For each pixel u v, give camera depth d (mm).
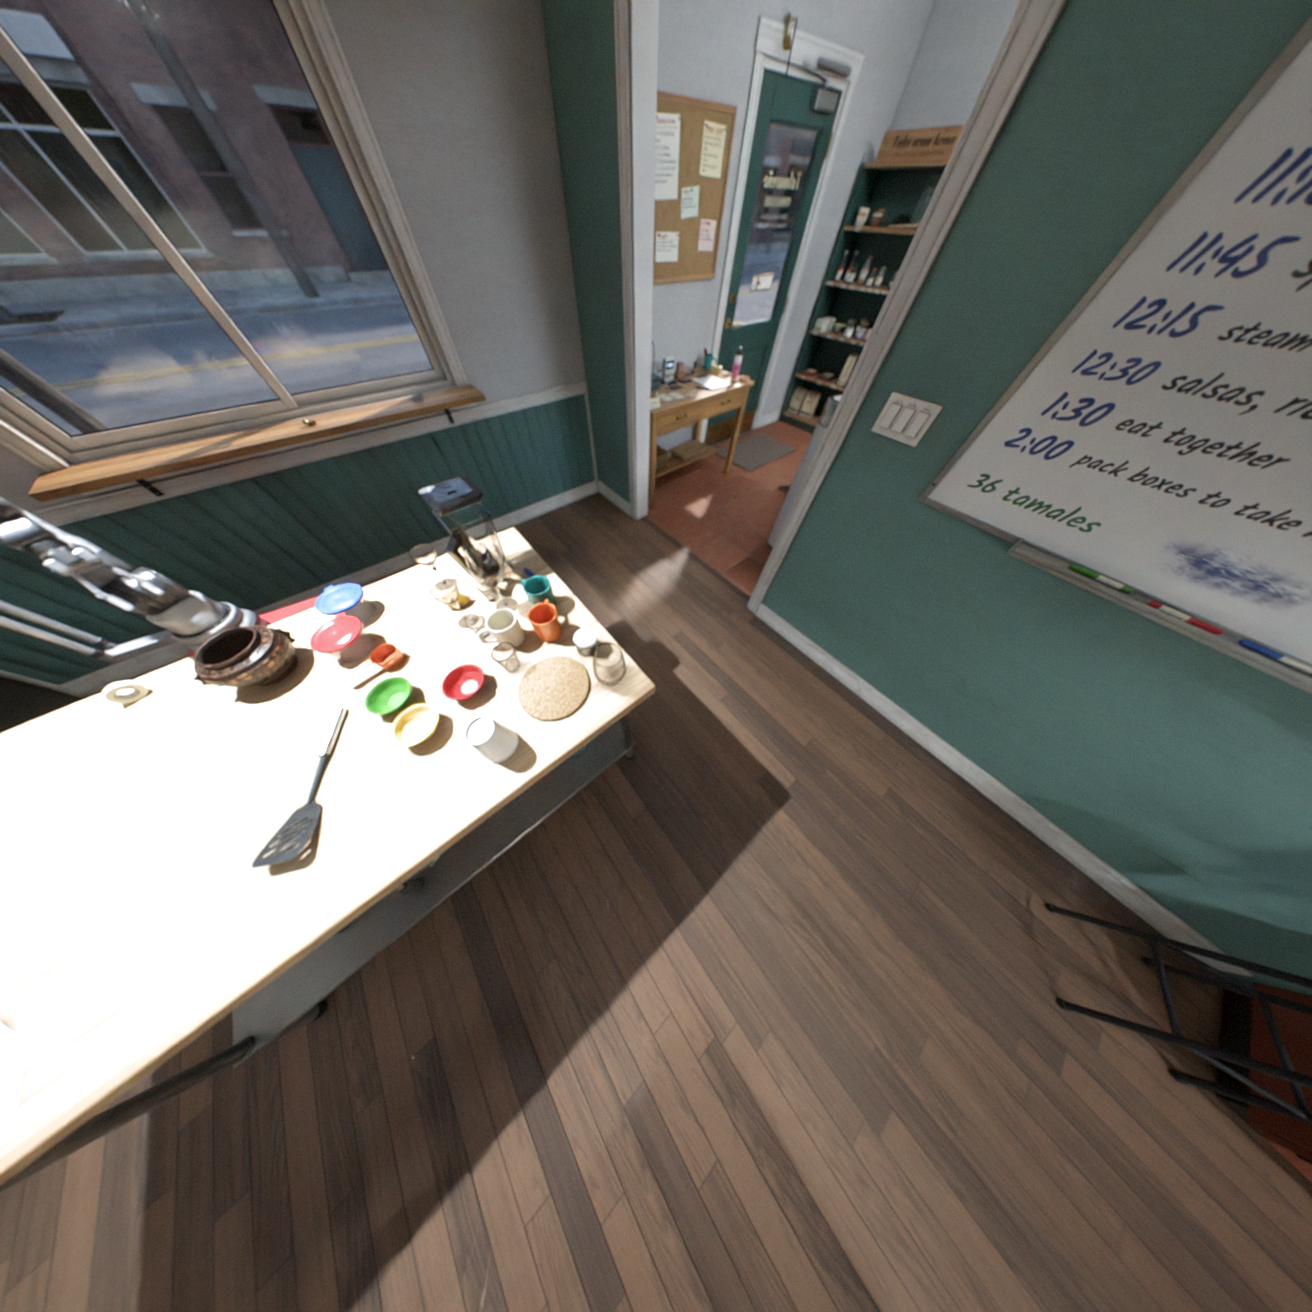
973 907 1225
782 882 1260
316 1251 806
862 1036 1030
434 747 719
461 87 1231
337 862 593
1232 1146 920
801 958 1134
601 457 2592
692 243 2076
